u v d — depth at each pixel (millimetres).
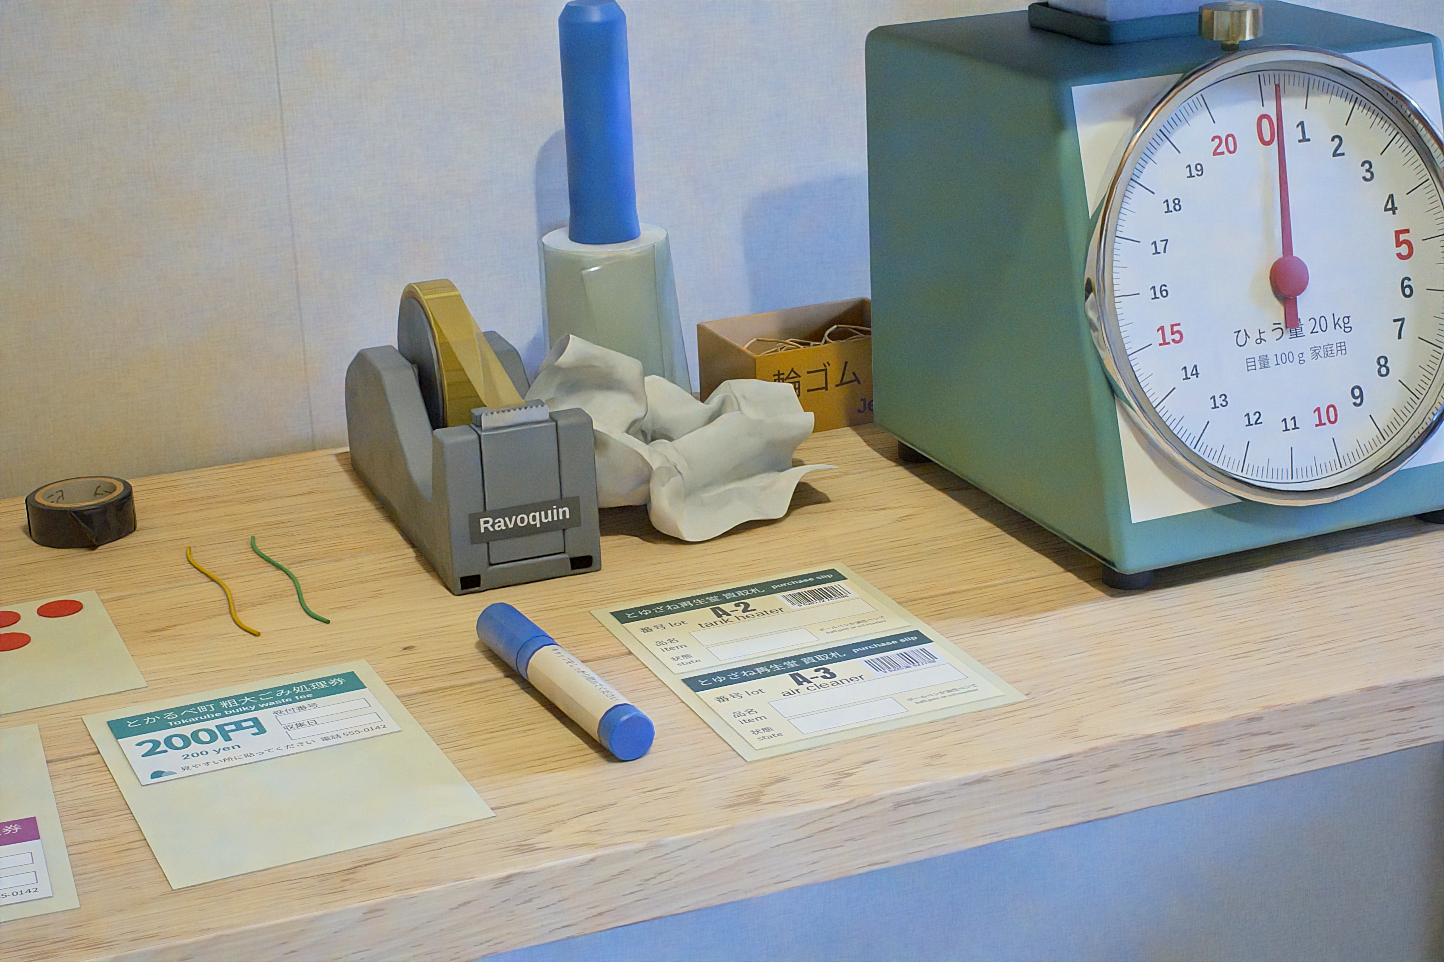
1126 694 1018
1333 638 1062
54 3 1250
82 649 1104
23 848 926
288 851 917
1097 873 1643
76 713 1042
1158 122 1089
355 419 1291
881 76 1230
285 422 1357
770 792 948
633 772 969
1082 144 1088
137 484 1313
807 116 1414
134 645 1108
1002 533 1194
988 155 1144
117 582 1181
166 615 1140
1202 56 1124
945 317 1211
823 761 971
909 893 1594
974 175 1160
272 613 1137
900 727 996
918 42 1194
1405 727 1029
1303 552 1156
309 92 1309
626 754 976
